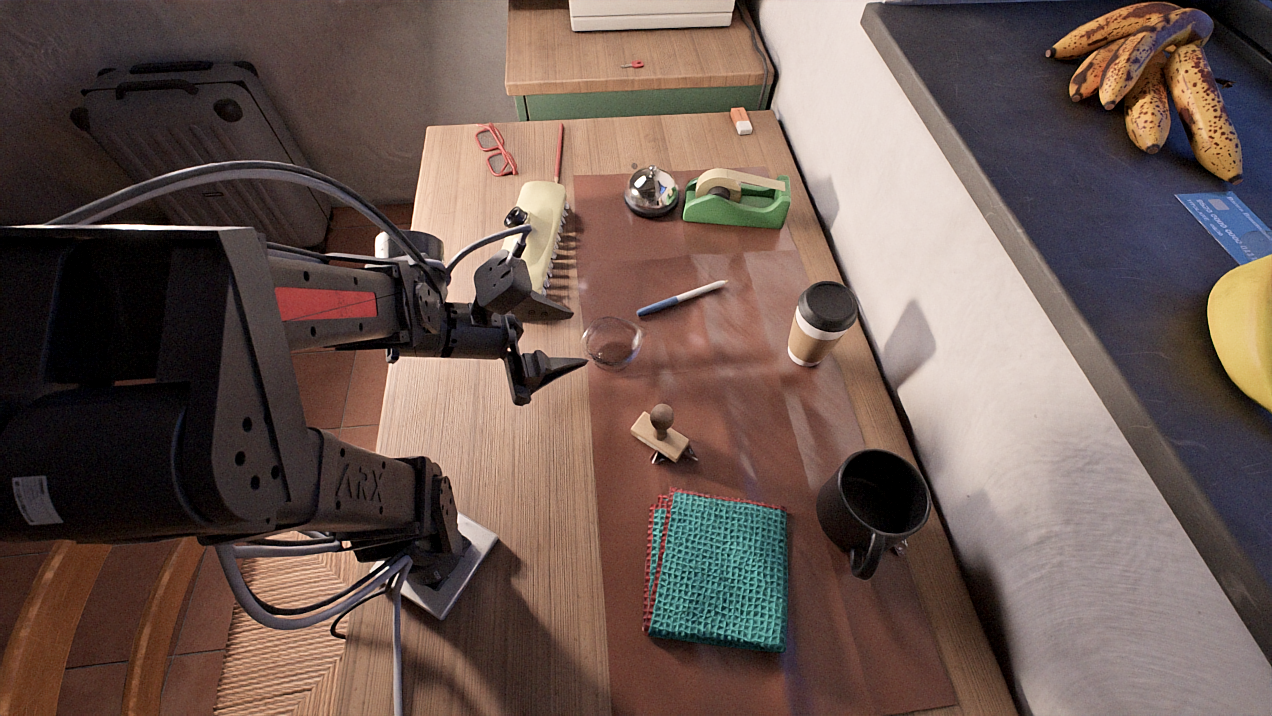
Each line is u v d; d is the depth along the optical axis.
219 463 0.197
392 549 0.481
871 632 0.525
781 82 0.971
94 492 0.189
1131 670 0.396
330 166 1.746
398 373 0.667
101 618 1.180
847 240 0.773
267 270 0.229
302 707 0.718
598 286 0.749
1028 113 0.531
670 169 0.887
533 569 0.549
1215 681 0.340
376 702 0.485
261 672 0.737
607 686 0.496
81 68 1.422
